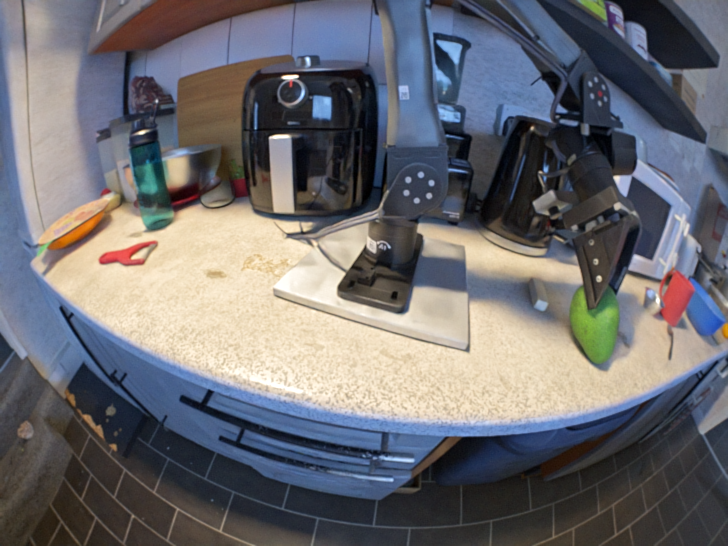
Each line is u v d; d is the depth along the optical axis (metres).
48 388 0.447
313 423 0.296
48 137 0.241
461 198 0.455
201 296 0.265
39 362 0.457
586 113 0.160
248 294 0.276
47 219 0.334
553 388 0.182
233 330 0.229
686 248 0.303
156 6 0.203
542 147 0.321
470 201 0.533
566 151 0.213
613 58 0.217
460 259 0.350
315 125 0.359
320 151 0.380
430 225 0.482
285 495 0.670
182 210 0.493
